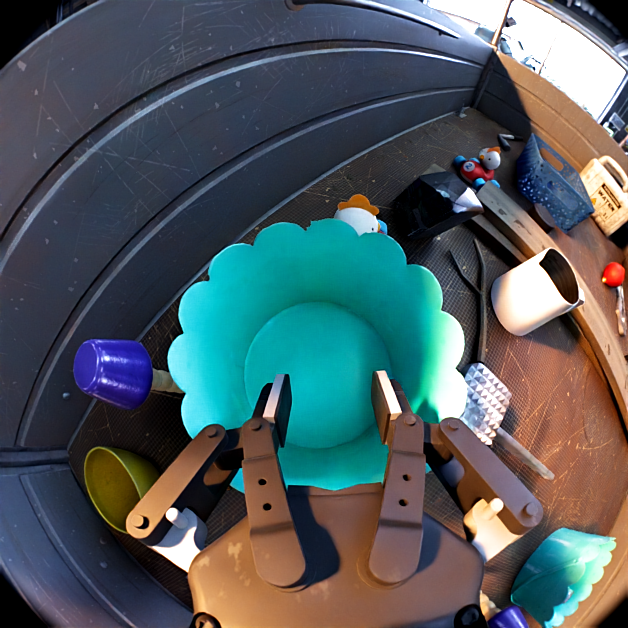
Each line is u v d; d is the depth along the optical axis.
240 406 0.193
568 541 0.098
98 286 0.160
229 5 0.052
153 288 0.228
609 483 0.146
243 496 0.196
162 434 0.212
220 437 0.079
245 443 0.077
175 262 0.235
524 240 0.267
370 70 0.206
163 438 0.211
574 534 0.102
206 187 0.202
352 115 0.271
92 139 0.075
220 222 0.253
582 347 0.253
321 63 0.159
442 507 0.191
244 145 0.196
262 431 0.084
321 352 0.248
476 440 0.069
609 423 0.200
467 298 0.277
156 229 0.185
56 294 0.115
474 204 0.207
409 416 0.086
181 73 0.087
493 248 0.307
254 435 0.081
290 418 0.224
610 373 0.201
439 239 0.307
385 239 0.154
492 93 0.464
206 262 0.281
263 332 0.254
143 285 0.212
